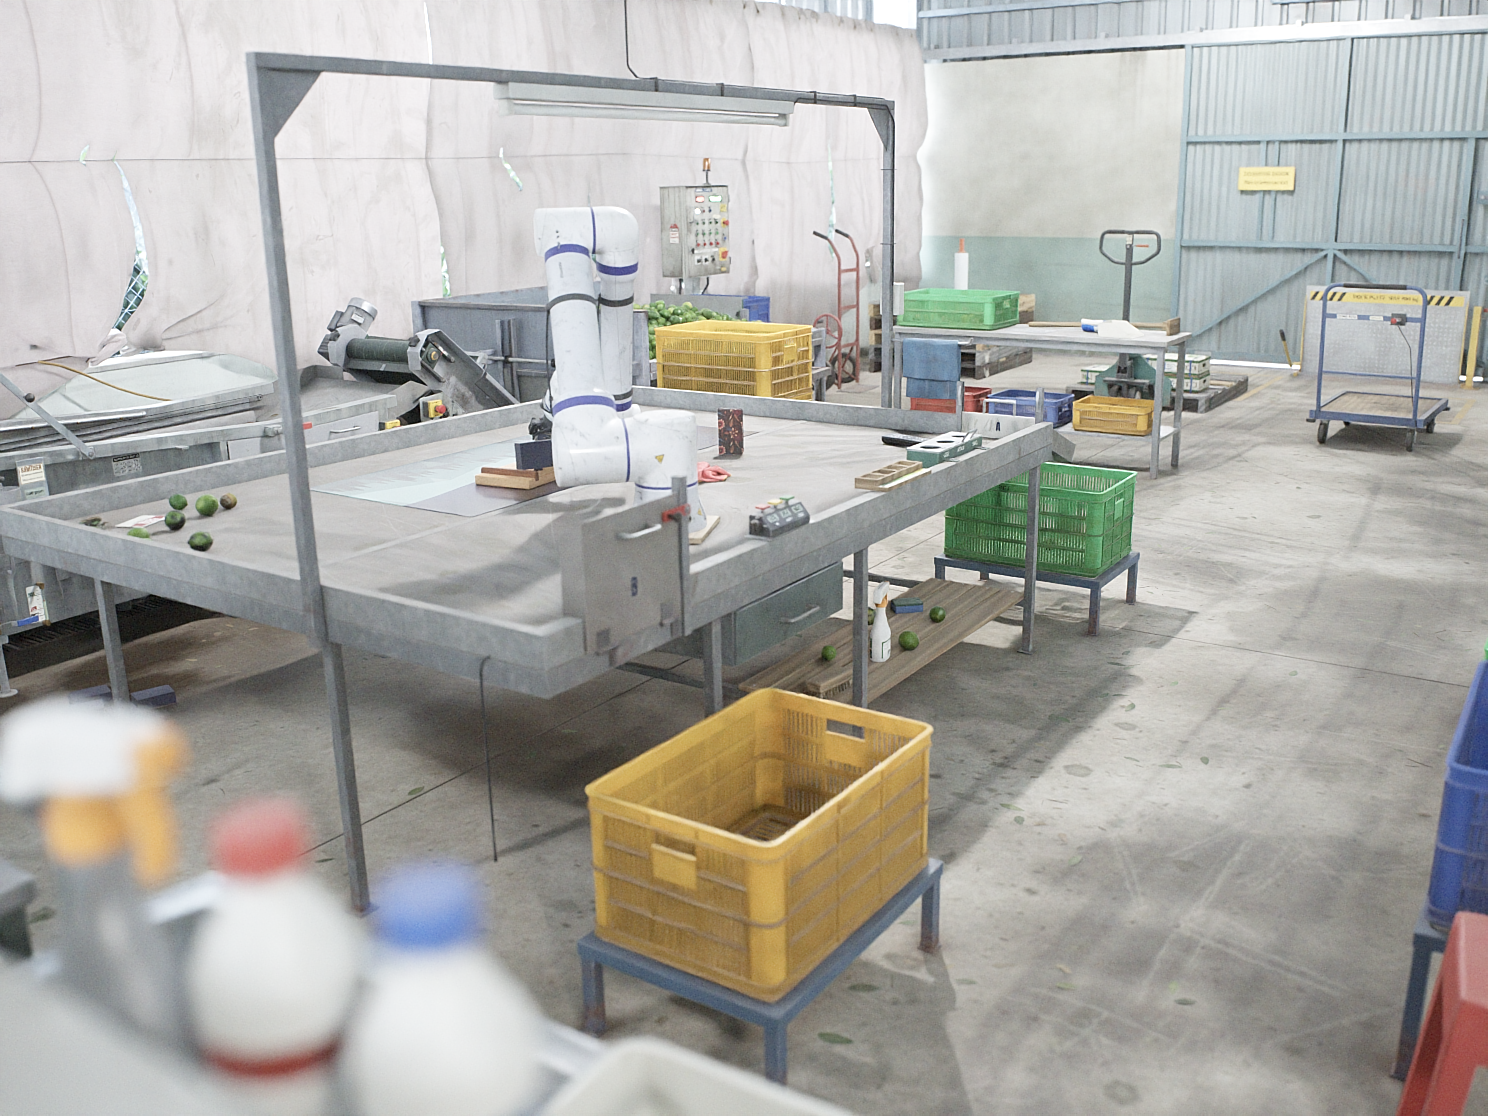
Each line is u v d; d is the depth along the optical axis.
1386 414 7.743
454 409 5.911
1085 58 11.335
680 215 8.773
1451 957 2.003
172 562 3.047
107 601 3.286
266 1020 0.501
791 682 3.748
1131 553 4.969
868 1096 2.344
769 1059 2.284
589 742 3.872
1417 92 9.955
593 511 3.612
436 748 3.847
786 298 10.848
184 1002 0.592
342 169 7.014
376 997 0.468
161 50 6.019
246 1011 0.499
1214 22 10.805
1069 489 5.056
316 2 6.723
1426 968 2.275
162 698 4.174
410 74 2.751
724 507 3.629
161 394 6.377
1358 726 3.867
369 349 5.942
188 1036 0.592
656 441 3.244
